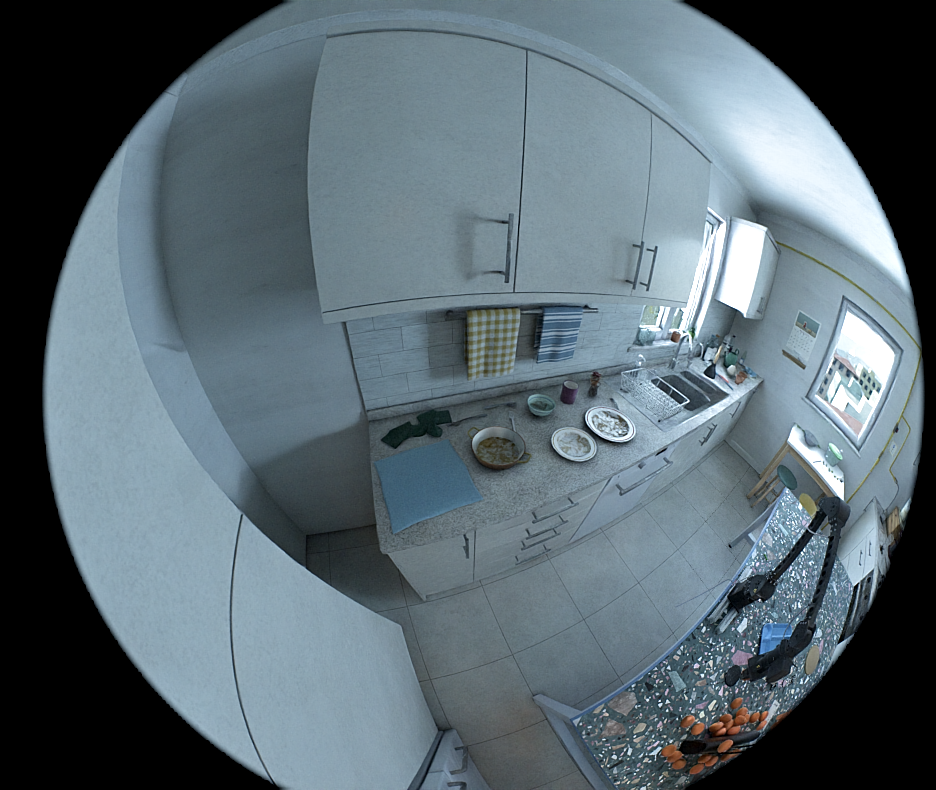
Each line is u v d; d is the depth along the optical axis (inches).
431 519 28.77
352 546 54.78
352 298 20.48
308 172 12.79
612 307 48.79
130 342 3.49
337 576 47.43
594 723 11.58
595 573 51.48
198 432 24.52
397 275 20.92
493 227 21.30
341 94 9.30
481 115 14.34
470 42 8.45
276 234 22.50
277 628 8.36
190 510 6.13
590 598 46.29
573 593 47.79
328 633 13.65
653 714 10.15
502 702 27.38
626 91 13.37
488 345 40.46
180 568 4.01
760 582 15.87
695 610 37.30
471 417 43.94
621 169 20.59
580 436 40.88
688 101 16.65
